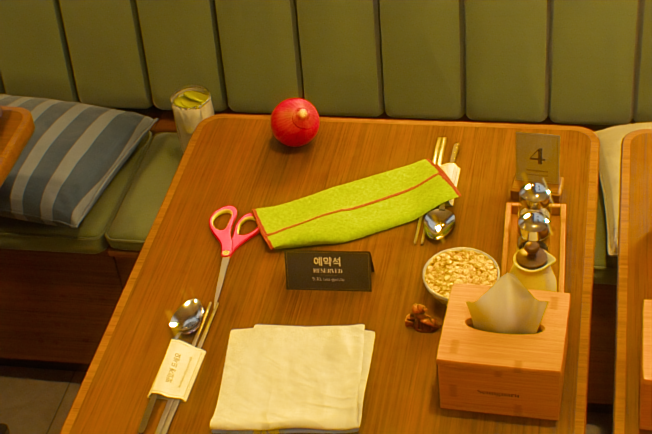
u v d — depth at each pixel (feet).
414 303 5.133
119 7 7.435
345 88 7.433
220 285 5.295
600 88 7.119
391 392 4.782
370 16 7.160
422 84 7.326
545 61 7.125
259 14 7.275
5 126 6.369
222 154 6.020
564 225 5.300
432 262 5.143
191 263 5.447
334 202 5.640
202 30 7.415
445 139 5.924
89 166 7.144
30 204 7.000
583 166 5.698
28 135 6.386
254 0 7.233
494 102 7.299
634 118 7.239
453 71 7.250
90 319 7.725
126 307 5.275
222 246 5.474
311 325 5.093
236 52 7.440
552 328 4.583
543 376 4.462
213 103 7.692
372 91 7.417
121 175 7.519
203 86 7.625
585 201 5.514
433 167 5.737
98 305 7.625
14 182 7.054
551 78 7.176
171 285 5.352
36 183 7.024
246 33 7.355
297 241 5.430
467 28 7.087
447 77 7.270
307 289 5.252
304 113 5.811
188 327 5.127
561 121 7.294
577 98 7.181
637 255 5.225
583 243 5.311
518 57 7.105
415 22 7.103
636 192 5.527
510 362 4.476
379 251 5.392
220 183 5.852
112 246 7.157
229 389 4.837
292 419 4.642
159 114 7.997
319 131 6.087
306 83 7.482
